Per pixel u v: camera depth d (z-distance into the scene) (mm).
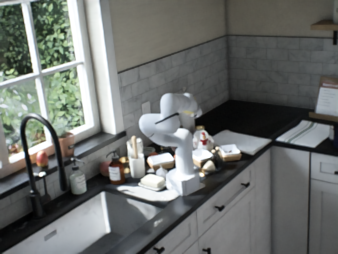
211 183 2187
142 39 2548
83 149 2291
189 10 2877
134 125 2582
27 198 2047
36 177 2044
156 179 2183
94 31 2308
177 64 2838
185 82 2937
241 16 3180
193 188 2119
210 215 2197
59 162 1794
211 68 3172
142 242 1773
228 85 3402
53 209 2073
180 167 2109
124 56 2448
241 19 3188
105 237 2287
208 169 2262
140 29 2523
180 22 2817
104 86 2392
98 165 2389
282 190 2712
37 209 1993
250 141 2621
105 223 2308
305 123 2796
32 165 2154
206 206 2139
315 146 2496
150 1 2559
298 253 2788
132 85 2521
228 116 3075
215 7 3120
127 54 2465
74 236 2146
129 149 2419
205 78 3130
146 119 1913
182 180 2075
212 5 3086
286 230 2786
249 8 3127
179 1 2779
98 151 2375
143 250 1742
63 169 1808
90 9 2276
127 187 2218
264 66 3190
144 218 2157
